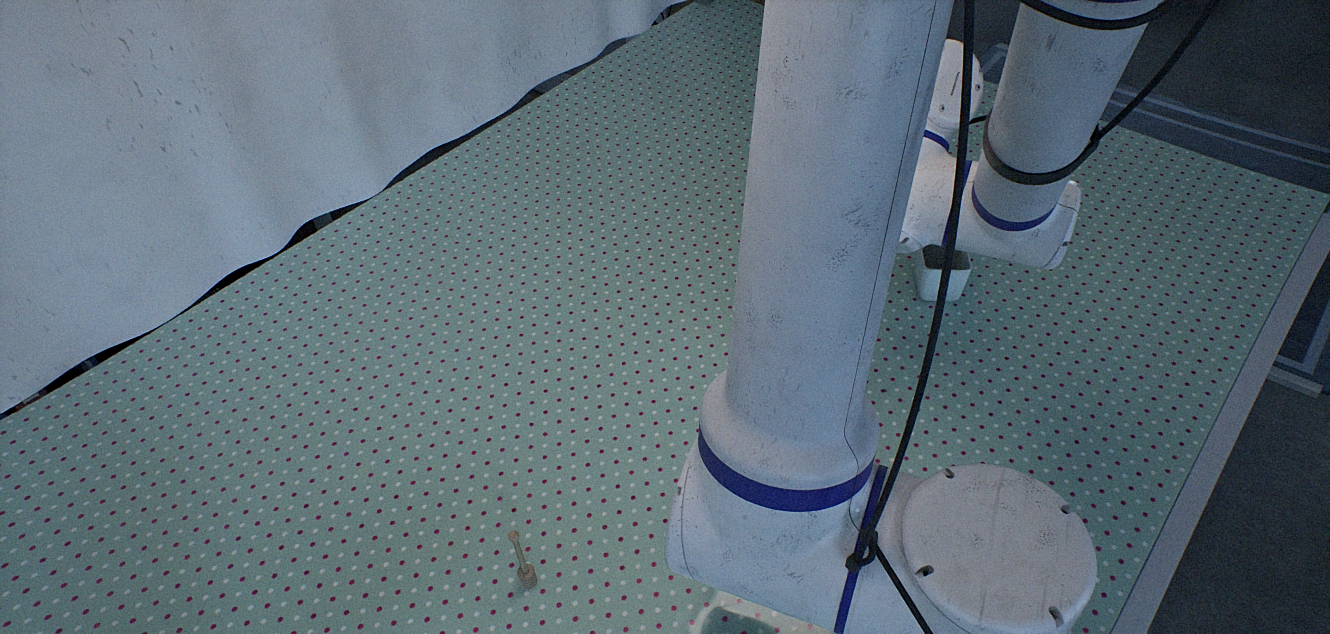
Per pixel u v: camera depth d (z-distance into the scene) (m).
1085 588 0.690
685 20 1.956
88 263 1.221
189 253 1.333
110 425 1.204
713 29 1.924
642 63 1.833
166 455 1.166
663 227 1.463
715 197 1.515
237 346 1.301
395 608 1.006
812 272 0.605
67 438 1.191
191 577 1.041
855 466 0.709
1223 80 3.316
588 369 1.249
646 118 1.691
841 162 0.555
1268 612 1.881
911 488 0.764
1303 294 1.315
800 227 0.589
